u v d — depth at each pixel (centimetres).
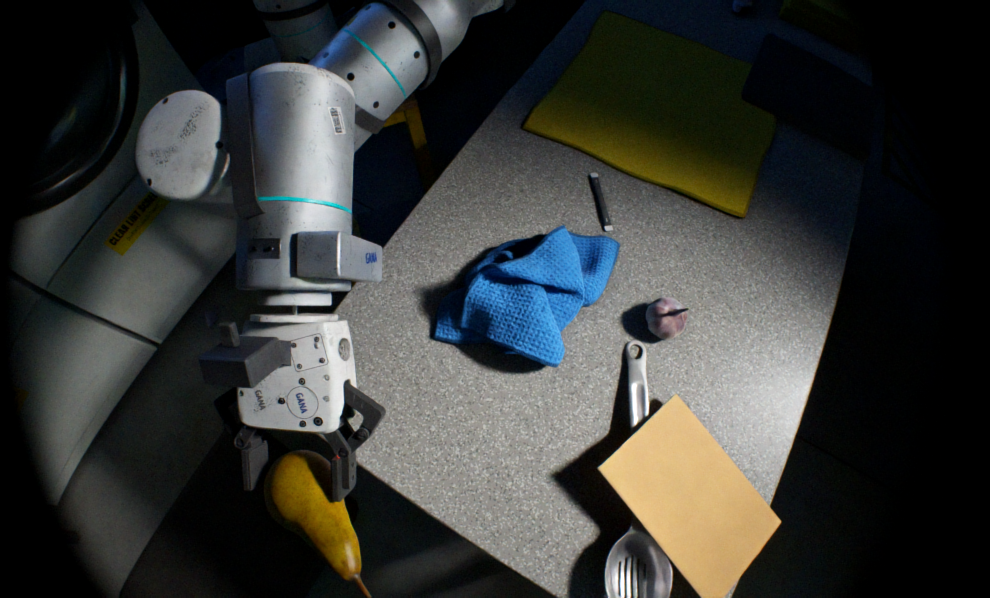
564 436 53.2
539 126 71.7
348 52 41.3
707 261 61.1
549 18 218.2
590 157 69.2
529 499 50.7
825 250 60.8
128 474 140.3
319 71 32.7
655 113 71.9
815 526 122.7
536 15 219.7
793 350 55.5
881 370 139.6
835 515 123.3
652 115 71.7
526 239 60.6
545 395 55.3
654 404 54.1
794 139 69.1
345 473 36.1
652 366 55.9
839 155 67.6
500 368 56.9
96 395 136.7
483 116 192.6
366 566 127.1
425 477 52.3
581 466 51.8
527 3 224.4
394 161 185.5
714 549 45.2
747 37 79.8
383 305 61.3
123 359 141.9
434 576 125.3
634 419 51.5
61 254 105.7
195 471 139.8
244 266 32.6
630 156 68.5
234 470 138.5
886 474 126.0
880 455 128.7
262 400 35.1
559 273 53.6
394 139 190.3
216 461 139.9
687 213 64.3
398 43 42.0
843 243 61.1
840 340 144.9
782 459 50.4
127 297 133.1
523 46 210.0
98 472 140.7
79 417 132.7
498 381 56.3
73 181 96.8
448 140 188.2
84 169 98.4
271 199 31.8
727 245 62.0
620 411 54.0
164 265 141.2
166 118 32.2
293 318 33.6
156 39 101.0
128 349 142.2
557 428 53.6
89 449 144.1
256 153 31.9
